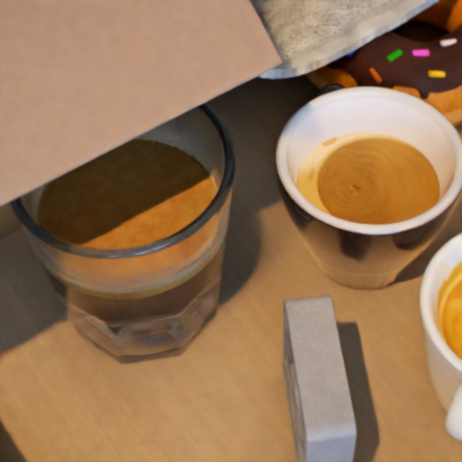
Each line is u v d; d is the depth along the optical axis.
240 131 0.461
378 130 0.405
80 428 0.381
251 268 0.419
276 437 0.377
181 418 0.382
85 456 0.375
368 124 0.405
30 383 0.392
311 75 0.455
